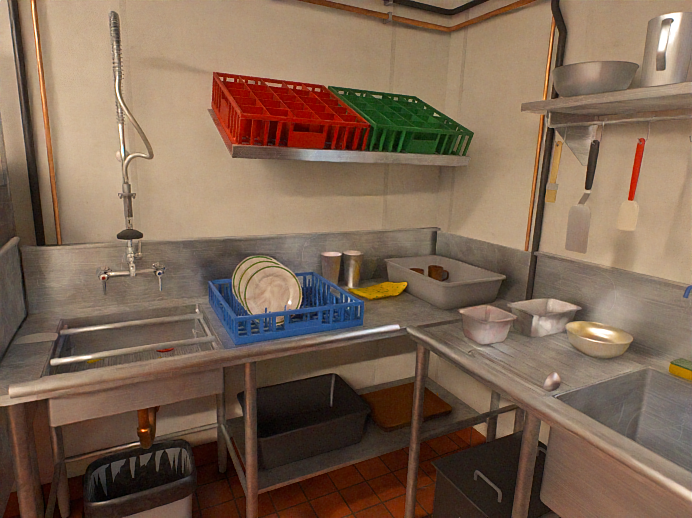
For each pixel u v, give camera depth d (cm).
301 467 176.3
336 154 165.5
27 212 164.6
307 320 159.0
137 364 126.2
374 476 213.8
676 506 94.9
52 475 187.7
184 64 178.4
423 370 165.6
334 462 179.9
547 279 186.6
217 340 153.4
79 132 166.9
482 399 230.2
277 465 175.4
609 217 163.6
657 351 149.4
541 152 188.0
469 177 227.7
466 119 226.8
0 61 152.2
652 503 99.4
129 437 199.3
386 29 215.6
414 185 242.3
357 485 207.4
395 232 236.5
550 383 120.9
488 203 217.1
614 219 162.0
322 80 206.1
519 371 135.6
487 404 227.2
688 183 140.1
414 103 213.5
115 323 163.9
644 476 90.6
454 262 231.3
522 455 123.1
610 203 162.9
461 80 227.7
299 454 178.9
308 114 164.0
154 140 179.1
